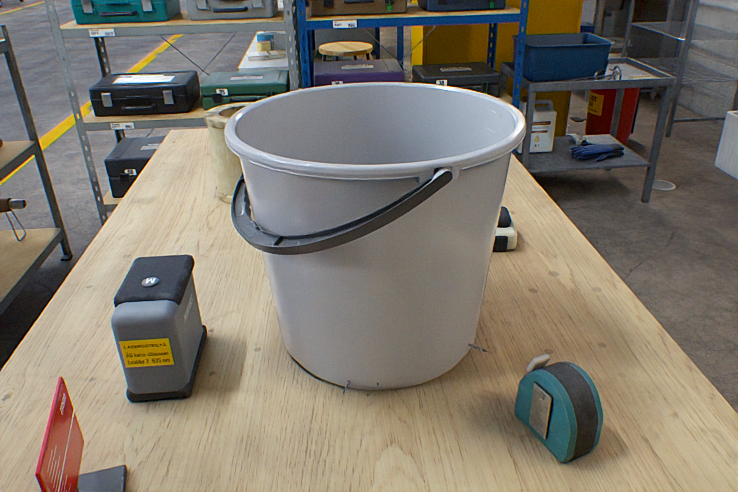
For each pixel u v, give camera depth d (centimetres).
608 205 311.9
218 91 279.2
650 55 512.5
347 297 53.0
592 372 61.2
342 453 52.5
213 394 59.5
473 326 61.7
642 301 233.2
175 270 60.2
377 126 70.6
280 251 50.2
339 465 51.4
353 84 68.8
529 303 72.4
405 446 53.1
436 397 58.5
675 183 335.6
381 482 49.7
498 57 347.5
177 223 94.3
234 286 77.4
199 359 63.1
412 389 59.5
